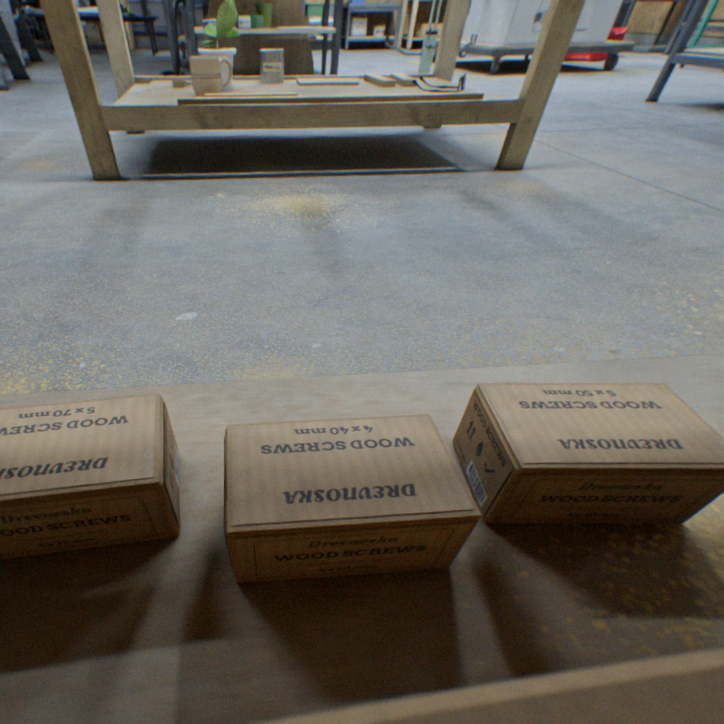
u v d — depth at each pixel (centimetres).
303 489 20.9
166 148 171.1
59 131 193.2
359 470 21.8
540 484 22.8
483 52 354.5
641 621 21.8
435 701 7.3
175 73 328.8
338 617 21.9
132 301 79.8
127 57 174.1
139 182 136.6
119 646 20.9
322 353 67.5
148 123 129.0
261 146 174.1
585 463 22.2
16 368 64.6
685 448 22.9
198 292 82.4
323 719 7.1
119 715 18.8
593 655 20.7
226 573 23.7
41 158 157.9
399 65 429.2
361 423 24.3
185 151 167.5
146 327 73.1
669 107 231.8
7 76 340.7
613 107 235.4
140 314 76.3
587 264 91.7
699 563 24.1
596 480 22.6
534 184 134.7
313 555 21.2
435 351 68.0
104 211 116.4
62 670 20.1
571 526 25.8
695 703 7.2
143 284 84.9
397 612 22.1
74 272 88.8
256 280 86.1
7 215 113.6
